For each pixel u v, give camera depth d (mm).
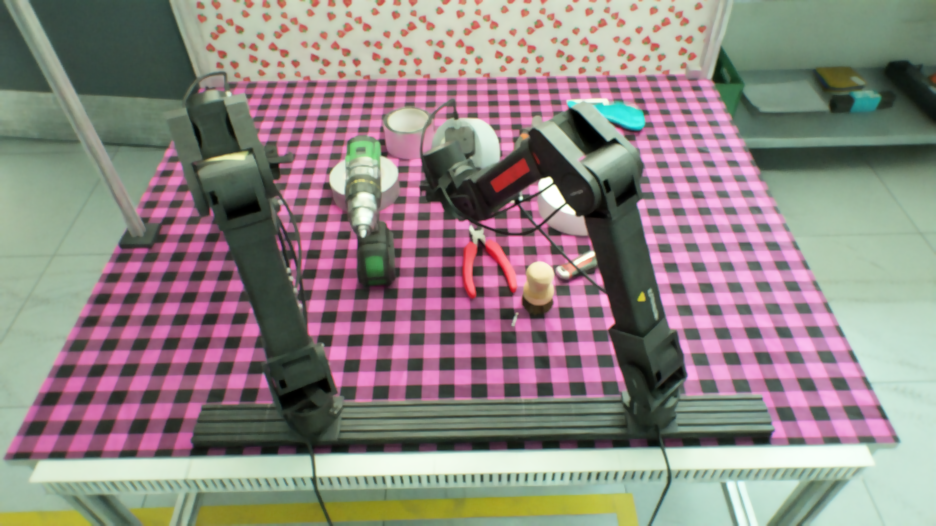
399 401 933
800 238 2259
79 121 1013
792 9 2509
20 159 2629
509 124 1459
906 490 1620
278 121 1477
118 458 899
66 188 2495
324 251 1179
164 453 902
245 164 689
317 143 1415
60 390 976
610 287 791
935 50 2652
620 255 752
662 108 1498
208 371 997
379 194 972
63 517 1592
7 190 2490
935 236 2259
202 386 978
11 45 2390
